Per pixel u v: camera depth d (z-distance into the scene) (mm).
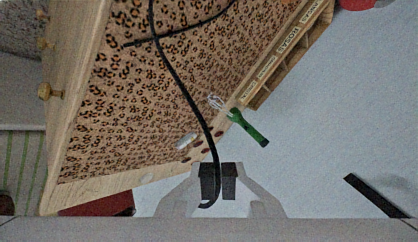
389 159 316
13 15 565
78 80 170
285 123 441
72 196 288
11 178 481
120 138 260
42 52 585
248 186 74
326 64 392
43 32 637
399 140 310
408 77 309
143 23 167
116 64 178
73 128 201
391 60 324
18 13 568
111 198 506
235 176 82
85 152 235
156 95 245
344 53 372
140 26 167
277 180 444
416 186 293
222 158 562
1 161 432
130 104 227
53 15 452
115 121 231
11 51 619
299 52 410
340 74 374
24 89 526
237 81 364
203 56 250
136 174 375
